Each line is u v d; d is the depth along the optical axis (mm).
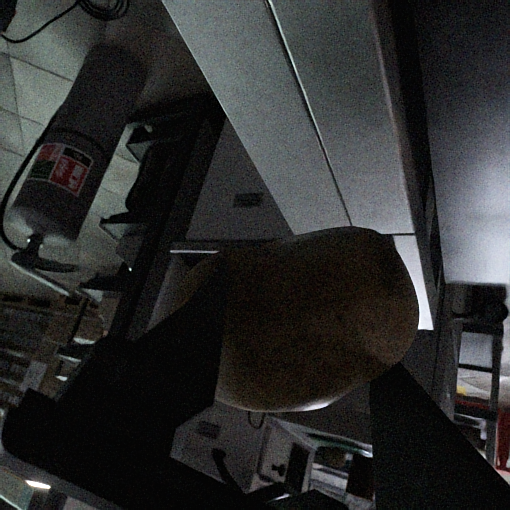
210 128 1404
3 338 5148
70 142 1213
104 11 1216
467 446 140
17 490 6723
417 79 207
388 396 167
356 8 138
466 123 181
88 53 1358
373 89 162
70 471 101
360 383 160
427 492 141
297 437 1347
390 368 159
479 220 231
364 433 1014
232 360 162
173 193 1259
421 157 231
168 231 1261
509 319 1985
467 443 142
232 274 173
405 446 153
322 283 155
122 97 1307
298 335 152
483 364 2162
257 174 1043
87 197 1228
